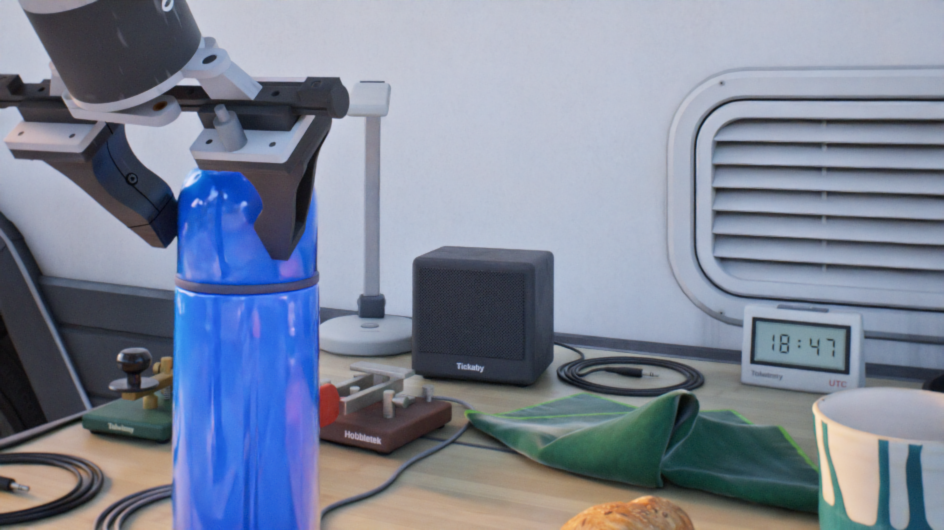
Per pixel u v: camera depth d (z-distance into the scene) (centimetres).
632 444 61.9
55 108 44.0
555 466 64.9
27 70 139.4
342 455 67.9
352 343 94.6
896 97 91.6
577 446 64.1
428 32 113.3
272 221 43.5
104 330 130.2
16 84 45.7
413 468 65.6
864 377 83.8
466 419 75.9
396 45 114.9
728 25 99.3
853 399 46.8
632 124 103.1
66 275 135.0
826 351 82.5
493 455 68.1
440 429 73.5
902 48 92.5
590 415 76.2
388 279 114.3
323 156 118.5
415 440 71.1
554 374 88.6
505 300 84.3
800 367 83.1
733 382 86.0
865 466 40.8
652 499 49.8
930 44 91.5
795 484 58.9
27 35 139.6
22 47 140.0
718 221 98.4
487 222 109.4
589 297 104.3
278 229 43.7
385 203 114.8
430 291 86.3
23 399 144.6
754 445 68.4
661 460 61.4
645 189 102.2
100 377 129.4
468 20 111.3
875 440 40.4
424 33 113.5
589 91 105.1
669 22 101.8
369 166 101.8
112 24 37.9
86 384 130.3
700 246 98.2
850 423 46.5
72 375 130.3
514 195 108.2
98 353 129.8
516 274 84.1
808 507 57.6
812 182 94.6
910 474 39.7
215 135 40.8
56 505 58.0
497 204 109.0
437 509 58.9
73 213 134.8
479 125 110.2
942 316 89.1
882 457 40.2
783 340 84.2
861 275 92.8
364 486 62.4
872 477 40.6
